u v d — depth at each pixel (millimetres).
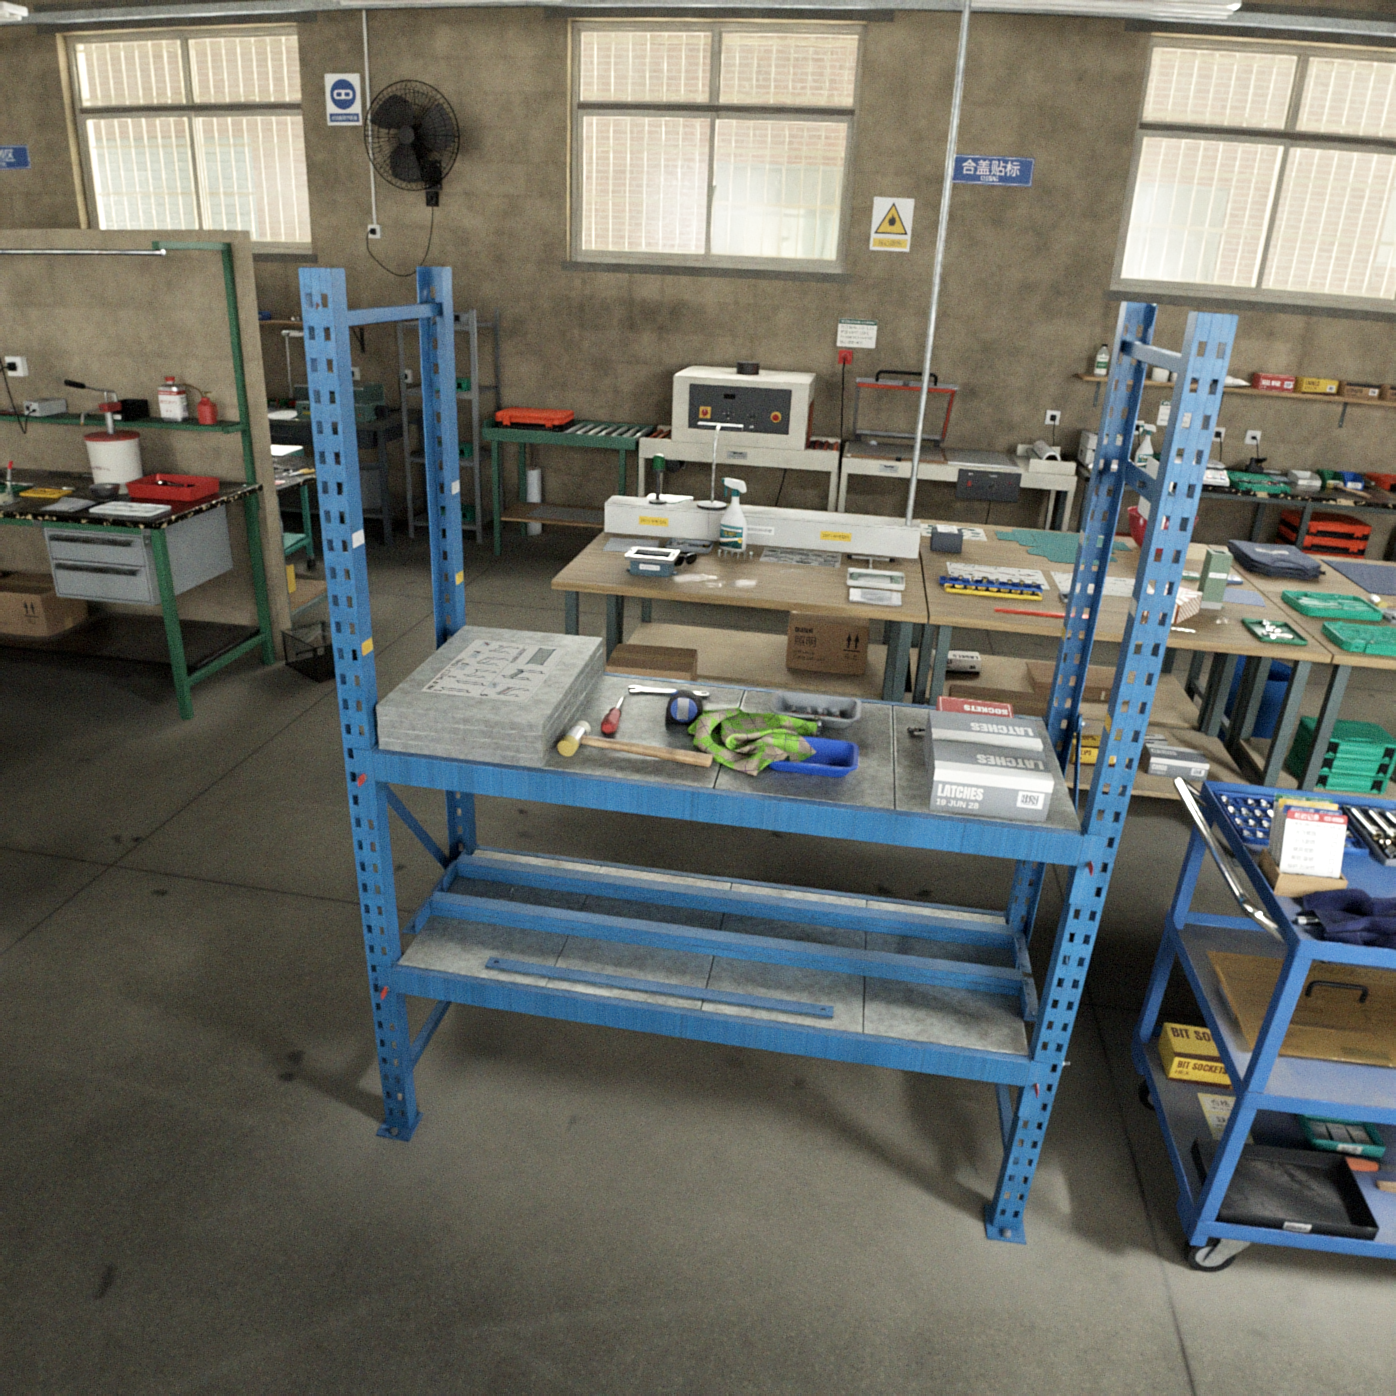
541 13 6039
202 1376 1741
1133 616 1582
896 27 5763
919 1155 2286
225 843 3359
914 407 6575
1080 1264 2032
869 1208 2149
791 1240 2070
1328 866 1798
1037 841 1743
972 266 6193
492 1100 2389
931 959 2144
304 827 3476
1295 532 6118
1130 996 2825
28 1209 2030
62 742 3974
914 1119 2386
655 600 5929
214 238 4119
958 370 6441
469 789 1897
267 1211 2070
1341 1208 1959
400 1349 1815
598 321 6700
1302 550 6117
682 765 1909
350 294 6900
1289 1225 1899
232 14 6305
